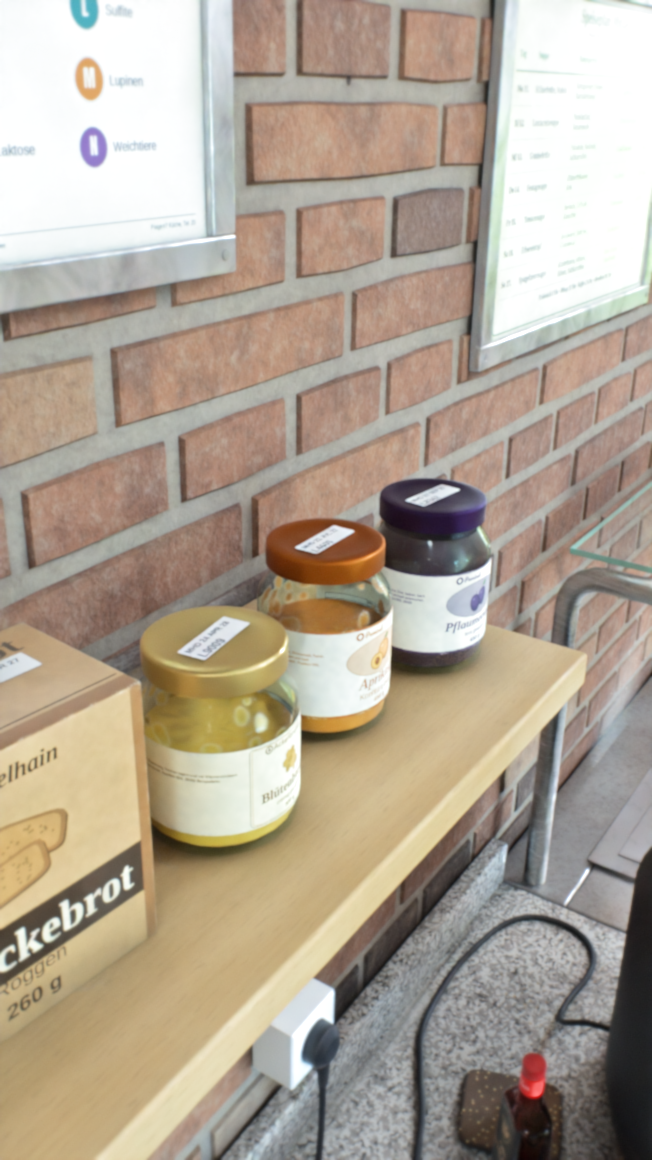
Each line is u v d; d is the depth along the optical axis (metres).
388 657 0.600
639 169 1.185
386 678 0.604
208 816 0.491
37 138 0.507
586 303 1.151
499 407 1.046
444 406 0.954
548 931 1.274
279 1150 0.984
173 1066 0.397
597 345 1.231
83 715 0.390
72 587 0.612
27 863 0.388
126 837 0.427
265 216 0.674
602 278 1.172
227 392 0.687
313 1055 0.917
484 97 0.877
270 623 0.511
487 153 0.890
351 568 0.557
